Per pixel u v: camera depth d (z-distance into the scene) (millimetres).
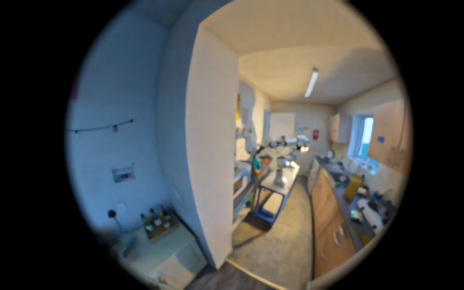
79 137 150
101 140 249
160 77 446
